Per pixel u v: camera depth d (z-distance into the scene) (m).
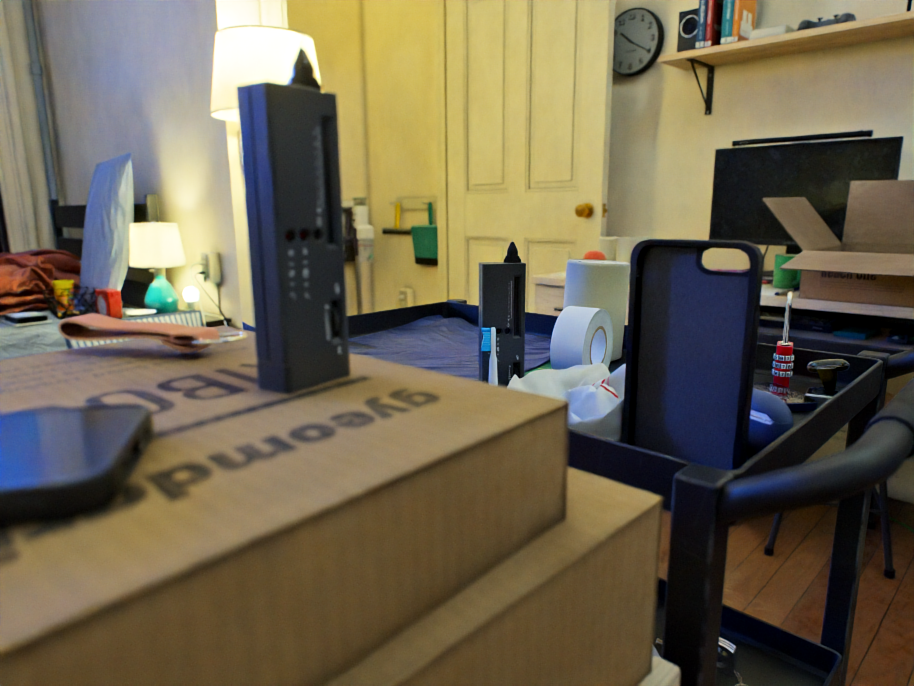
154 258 2.493
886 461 0.314
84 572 0.147
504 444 0.243
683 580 0.370
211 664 0.158
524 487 0.257
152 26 2.613
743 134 2.327
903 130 1.998
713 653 0.382
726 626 0.798
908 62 1.963
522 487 0.256
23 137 3.608
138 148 2.908
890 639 1.460
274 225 0.271
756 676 0.723
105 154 3.207
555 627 0.253
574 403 0.539
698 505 0.356
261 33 1.984
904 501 2.138
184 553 0.155
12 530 0.168
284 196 0.272
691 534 0.362
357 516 0.189
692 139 2.458
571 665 0.267
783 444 0.425
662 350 0.453
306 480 0.196
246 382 0.309
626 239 2.360
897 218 1.768
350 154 3.730
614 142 2.687
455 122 3.051
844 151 1.927
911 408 0.368
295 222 0.278
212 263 2.501
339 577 0.187
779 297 1.672
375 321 0.956
